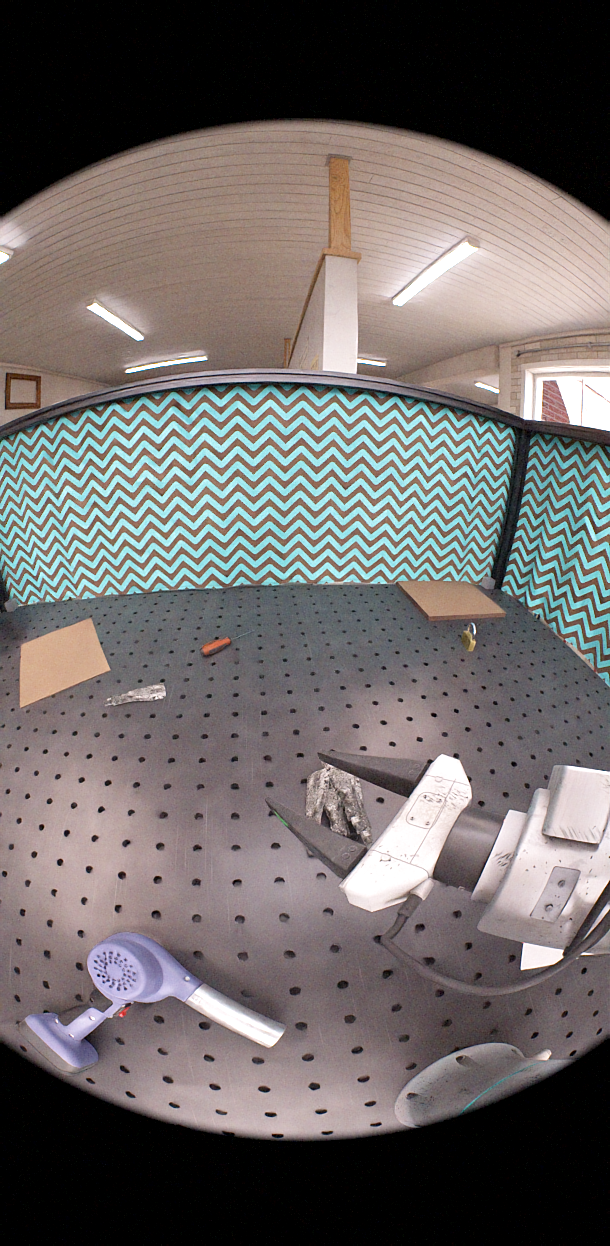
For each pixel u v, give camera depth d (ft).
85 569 2.916
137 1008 0.440
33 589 2.943
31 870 0.813
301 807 1.349
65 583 2.992
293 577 3.416
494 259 2.167
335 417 2.560
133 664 2.178
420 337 7.603
